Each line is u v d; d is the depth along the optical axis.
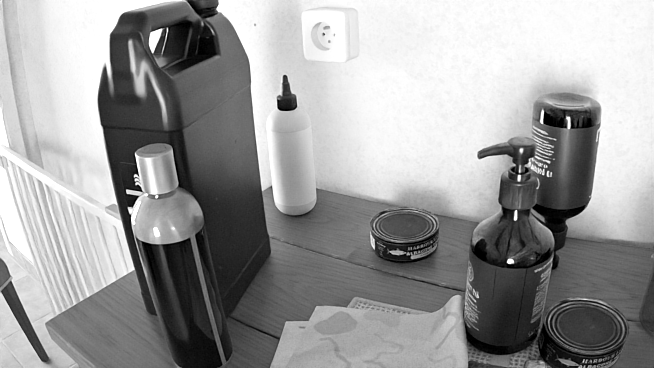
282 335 0.462
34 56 1.234
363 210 0.721
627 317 0.446
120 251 0.927
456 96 0.664
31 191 1.156
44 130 1.301
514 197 0.396
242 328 0.472
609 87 0.565
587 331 0.398
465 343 0.412
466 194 0.689
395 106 0.710
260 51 0.803
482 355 0.422
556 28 0.581
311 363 0.416
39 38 1.195
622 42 0.546
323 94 0.764
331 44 0.710
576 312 0.427
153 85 0.399
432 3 0.650
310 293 0.534
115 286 0.522
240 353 0.435
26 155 1.303
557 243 0.535
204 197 0.451
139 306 0.491
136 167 0.425
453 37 0.647
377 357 0.424
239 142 0.527
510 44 0.613
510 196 0.397
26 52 1.261
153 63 0.399
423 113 0.692
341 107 0.754
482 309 0.411
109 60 0.400
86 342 0.419
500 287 0.395
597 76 0.569
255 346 0.446
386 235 0.598
